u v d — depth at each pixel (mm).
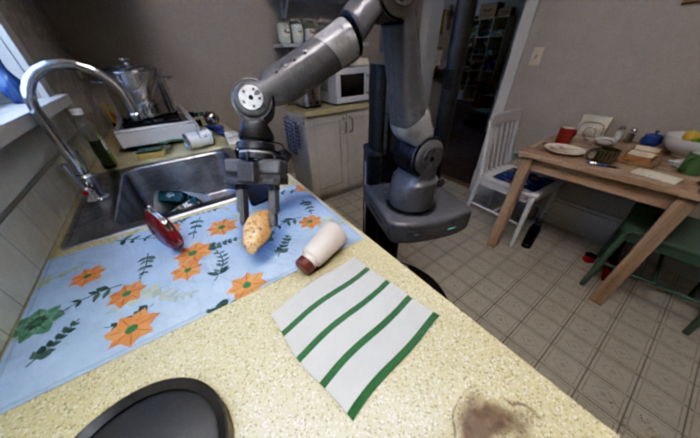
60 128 832
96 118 1335
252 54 1859
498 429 273
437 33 2441
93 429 269
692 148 1220
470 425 277
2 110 645
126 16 1422
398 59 513
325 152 2179
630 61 1449
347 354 345
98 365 342
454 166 3149
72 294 446
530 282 1572
